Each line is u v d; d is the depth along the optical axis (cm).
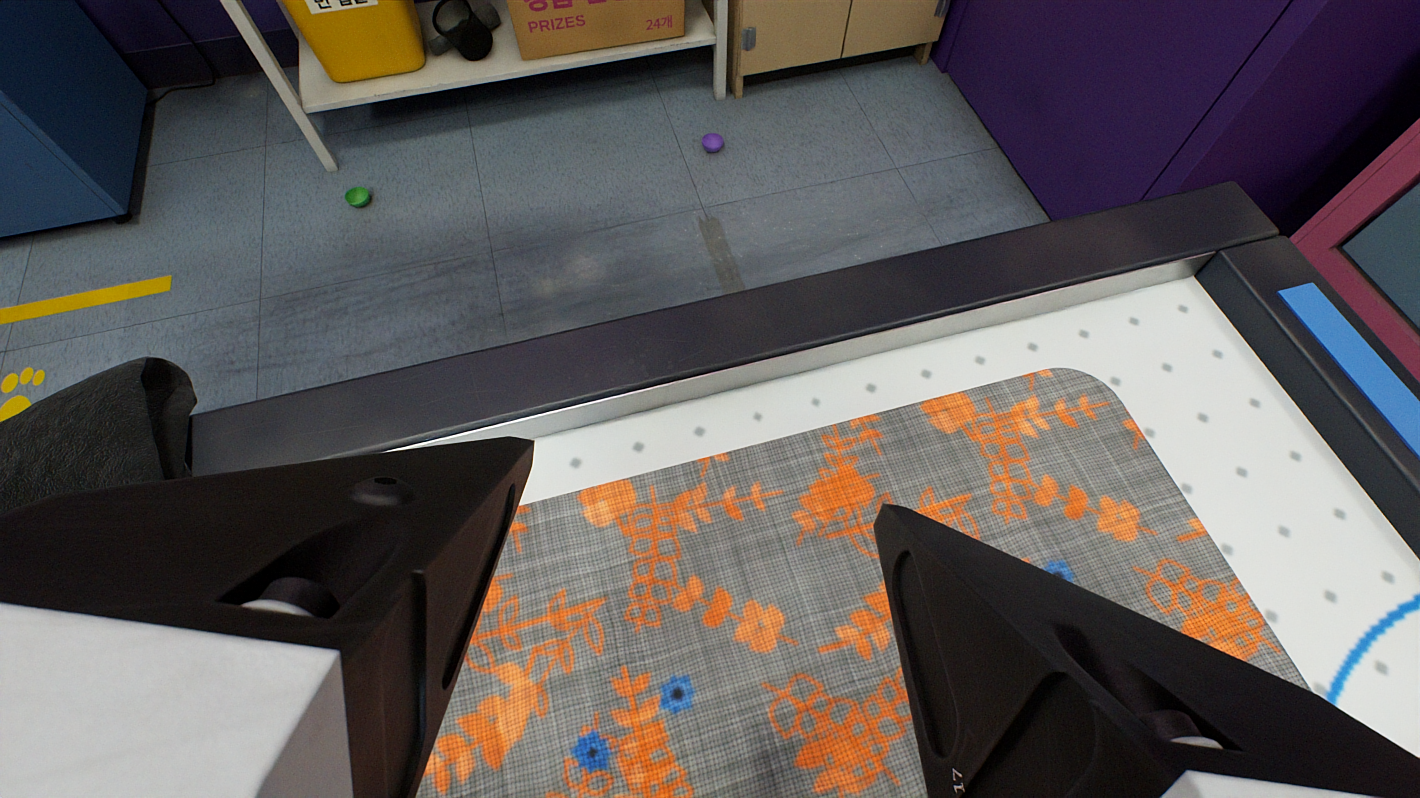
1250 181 115.2
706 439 33.6
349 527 6.3
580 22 138.6
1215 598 29.9
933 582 9.0
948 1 152.4
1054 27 128.2
